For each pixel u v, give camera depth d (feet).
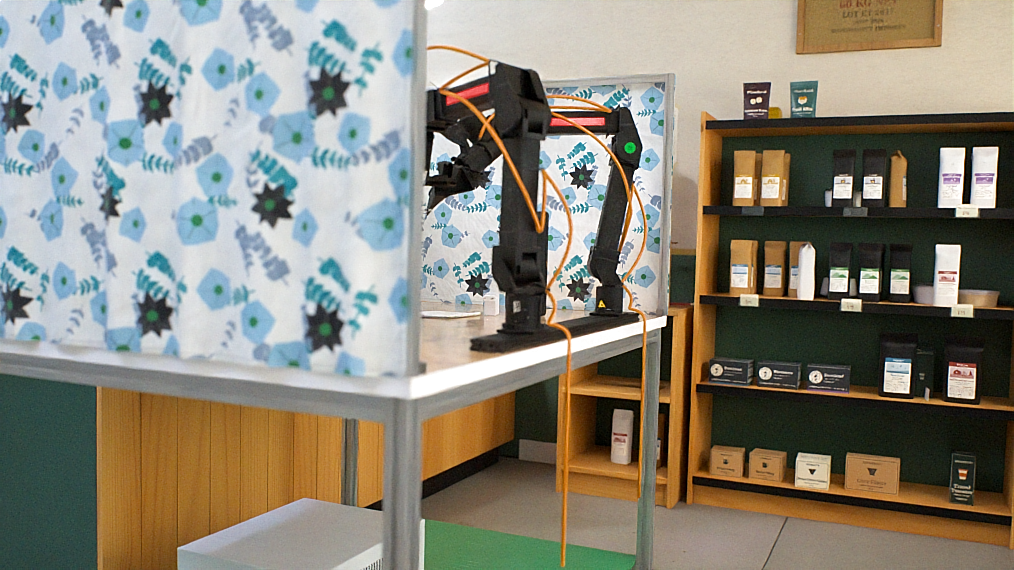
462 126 6.271
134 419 7.073
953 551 10.083
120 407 6.940
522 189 4.848
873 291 10.905
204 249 3.995
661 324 7.312
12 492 7.253
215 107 3.962
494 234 8.147
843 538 10.486
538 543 7.843
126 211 4.192
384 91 3.607
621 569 7.254
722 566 9.469
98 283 4.329
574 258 7.827
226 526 8.102
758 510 11.486
